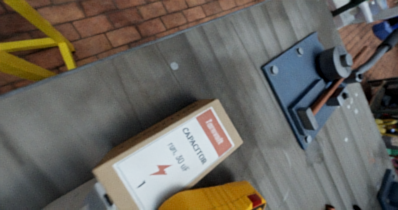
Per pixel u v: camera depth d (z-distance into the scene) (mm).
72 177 127
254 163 212
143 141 105
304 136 253
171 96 171
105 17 940
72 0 876
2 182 110
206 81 193
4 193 110
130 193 97
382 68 2940
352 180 320
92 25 905
